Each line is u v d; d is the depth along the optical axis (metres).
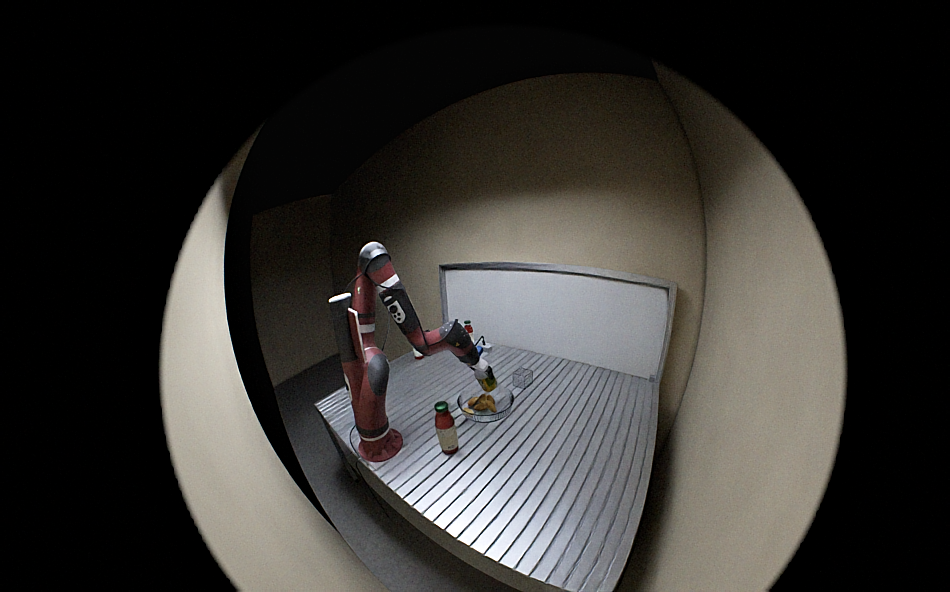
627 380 1.363
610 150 0.916
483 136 1.255
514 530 0.616
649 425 0.991
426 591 0.850
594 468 0.813
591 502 0.693
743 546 0.152
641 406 1.123
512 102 0.963
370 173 2.030
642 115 0.598
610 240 1.239
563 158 1.108
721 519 0.314
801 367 0.141
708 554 0.273
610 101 0.637
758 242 0.273
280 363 2.892
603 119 0.781
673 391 1.359
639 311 1.250
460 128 1.283
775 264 0.209
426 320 2.403
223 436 0.187
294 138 0.537
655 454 1.585
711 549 0.275
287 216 2.113
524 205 1.420
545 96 0.826
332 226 2.989
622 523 0.584
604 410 1.142
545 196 1.316
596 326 1.441
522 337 1.767
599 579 0.428
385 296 0.761
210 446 0.111
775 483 0.151
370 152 1.779
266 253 2.052
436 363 1.644
